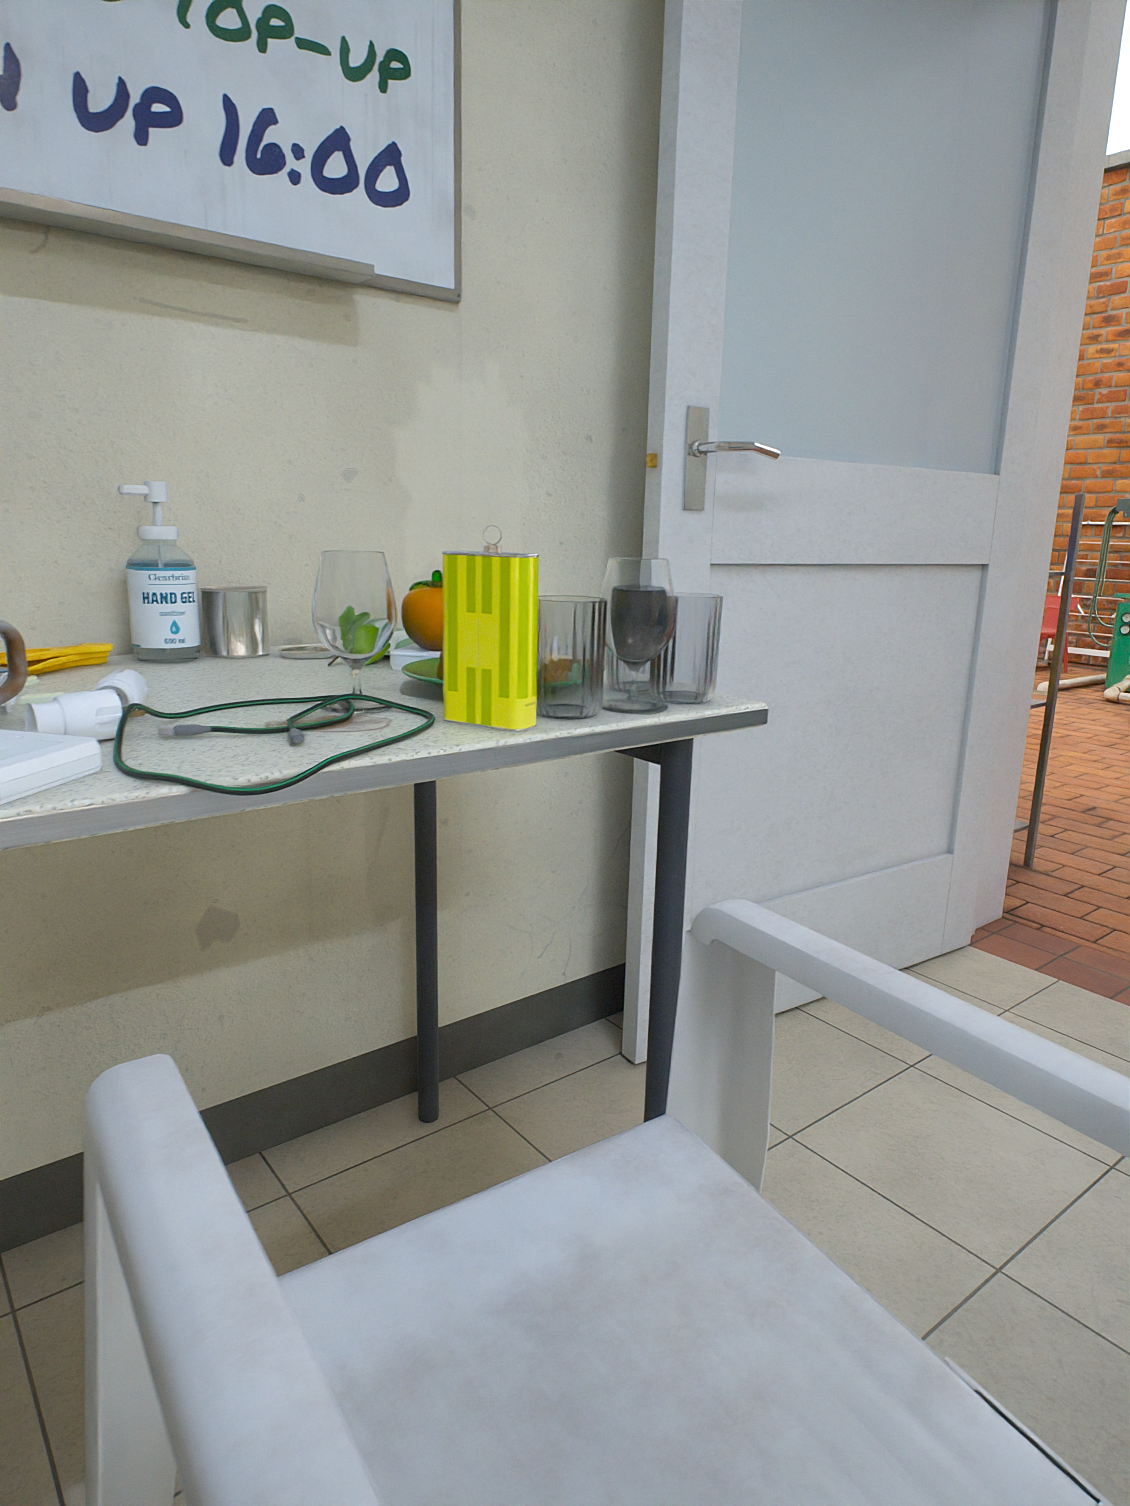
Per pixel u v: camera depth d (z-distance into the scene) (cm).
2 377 99.9
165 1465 61.1
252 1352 32.8
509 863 155.6
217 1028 129.2
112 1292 55.5
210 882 124.6
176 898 122.2
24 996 113.0
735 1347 57.0
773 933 68.5
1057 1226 126.1
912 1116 149.3
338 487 125.1
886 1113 149.9
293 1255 117.8
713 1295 60.8
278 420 118.5
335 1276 61.1
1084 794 341.6
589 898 168.5
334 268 112.7
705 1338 57.6
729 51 130.3
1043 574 208.5
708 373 139.4
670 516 140.9
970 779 198.1
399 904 143.7
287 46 109.6
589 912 169.2
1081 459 685.0
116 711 67.4
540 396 141.9
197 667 102.9
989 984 194.1
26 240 98.9
